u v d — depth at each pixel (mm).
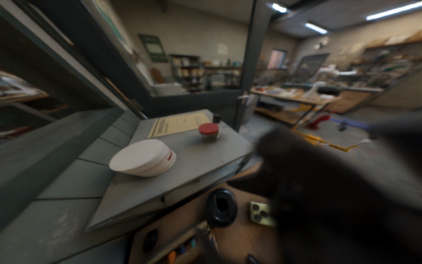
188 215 225
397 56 2324
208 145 304
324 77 3642
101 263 156
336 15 2295
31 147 164
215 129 268
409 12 2112
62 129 218
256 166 344
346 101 2184
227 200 225
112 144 284
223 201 250
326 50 3336
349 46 2918
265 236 195
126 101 465
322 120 1600
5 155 148
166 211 375
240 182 126
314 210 50
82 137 210
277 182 101
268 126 1899
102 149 248
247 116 1855
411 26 2150
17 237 107
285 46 3772
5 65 213
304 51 3826
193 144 309
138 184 197
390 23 2316
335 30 3013
